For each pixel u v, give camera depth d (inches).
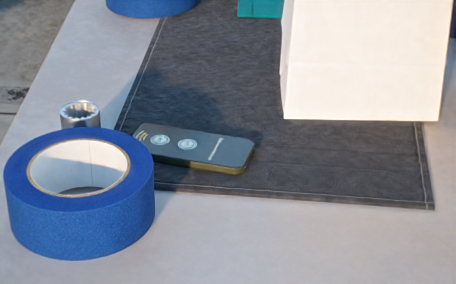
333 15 33.12
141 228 28.79
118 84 37.94
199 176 31.84
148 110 35.80
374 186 31.51
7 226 29.45
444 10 33.06
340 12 33.04
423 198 30.94
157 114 35.54
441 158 33.42
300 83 34.57
